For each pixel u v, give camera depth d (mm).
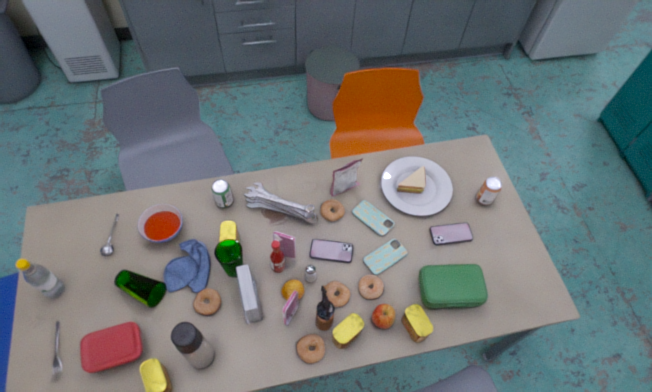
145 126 2161
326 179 1803
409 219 1723
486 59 3263
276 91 3040
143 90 2032
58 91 2978
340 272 1605
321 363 1446
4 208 2528
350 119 2229
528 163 2803
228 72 2992
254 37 2720
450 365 2176
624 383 2160
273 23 2611
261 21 2635
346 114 2202
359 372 2147
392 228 1701
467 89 3106
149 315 1506
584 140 2911
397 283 1591
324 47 2785
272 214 1714
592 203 2670
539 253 1668
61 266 1583
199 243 1603
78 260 1596
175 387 1397
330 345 1476
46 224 1663
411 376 2145
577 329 2285
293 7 2595
